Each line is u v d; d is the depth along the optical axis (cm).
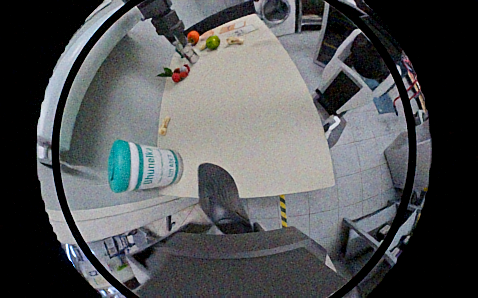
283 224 83.0
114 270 113.0
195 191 25.0
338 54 15.5
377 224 37.0
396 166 37.2
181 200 38.0
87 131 12.9
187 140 28.2
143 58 27.5
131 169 14.2
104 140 17.3
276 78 21.6
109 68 16.1
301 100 19.1
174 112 32.4
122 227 16.0
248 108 23.0
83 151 11.8
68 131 5.7
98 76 13.5
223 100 25.8
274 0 68.8
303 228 75.8
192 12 65.2
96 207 12.2
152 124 32.9
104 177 16.1
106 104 17.5
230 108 24.7
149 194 27.5
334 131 64.9
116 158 12.4
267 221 88.8
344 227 60.4
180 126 30.1
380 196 48.6
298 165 18.0
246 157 21.7
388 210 33.7
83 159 11.6
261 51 24.1
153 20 13.2
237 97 24.5
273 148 20.1
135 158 15.3
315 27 89.5
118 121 21.2
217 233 93.2
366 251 33.8
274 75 21.8
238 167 22.0
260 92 22.5
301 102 19.0
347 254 43.4
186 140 28.3
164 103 36.1
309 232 72.9
